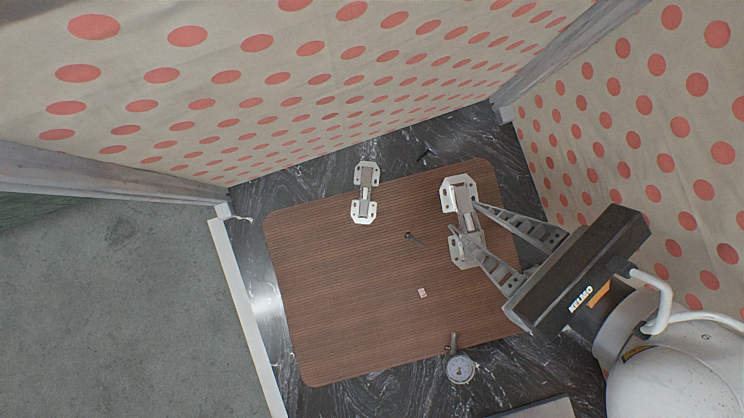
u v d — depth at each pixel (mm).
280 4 243
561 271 317
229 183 755
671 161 446
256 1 232
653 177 480
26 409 1495
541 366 779
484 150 794
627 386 268
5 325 1506
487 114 796
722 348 274
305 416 776
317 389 778
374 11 291
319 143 676
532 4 382
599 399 776
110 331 1504
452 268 782
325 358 776
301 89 397
